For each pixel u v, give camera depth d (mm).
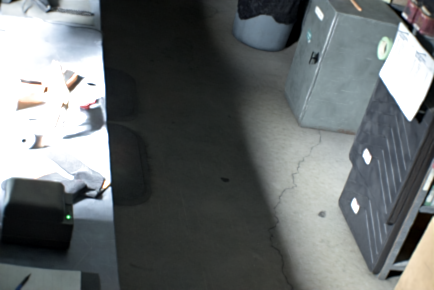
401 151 3485
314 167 4531
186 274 3391
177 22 5928
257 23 5763
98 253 1810
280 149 4609
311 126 4946
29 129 2077
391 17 4743
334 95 4846
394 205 3484
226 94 5058
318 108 4879
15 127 2074
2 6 2882
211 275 3431
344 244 3920
